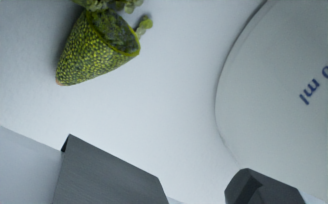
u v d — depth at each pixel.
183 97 0.291
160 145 0.302
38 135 0.274
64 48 0.249
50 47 0.252
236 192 0.138
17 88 0.257
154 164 0.307
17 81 0.255
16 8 0.238
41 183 0.073
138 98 0.282
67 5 0.245
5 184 0.070
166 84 0.283
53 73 0.259
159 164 0.309
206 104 0.298
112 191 0.067
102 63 0.243
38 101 0.264
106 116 0.281
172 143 0.304
